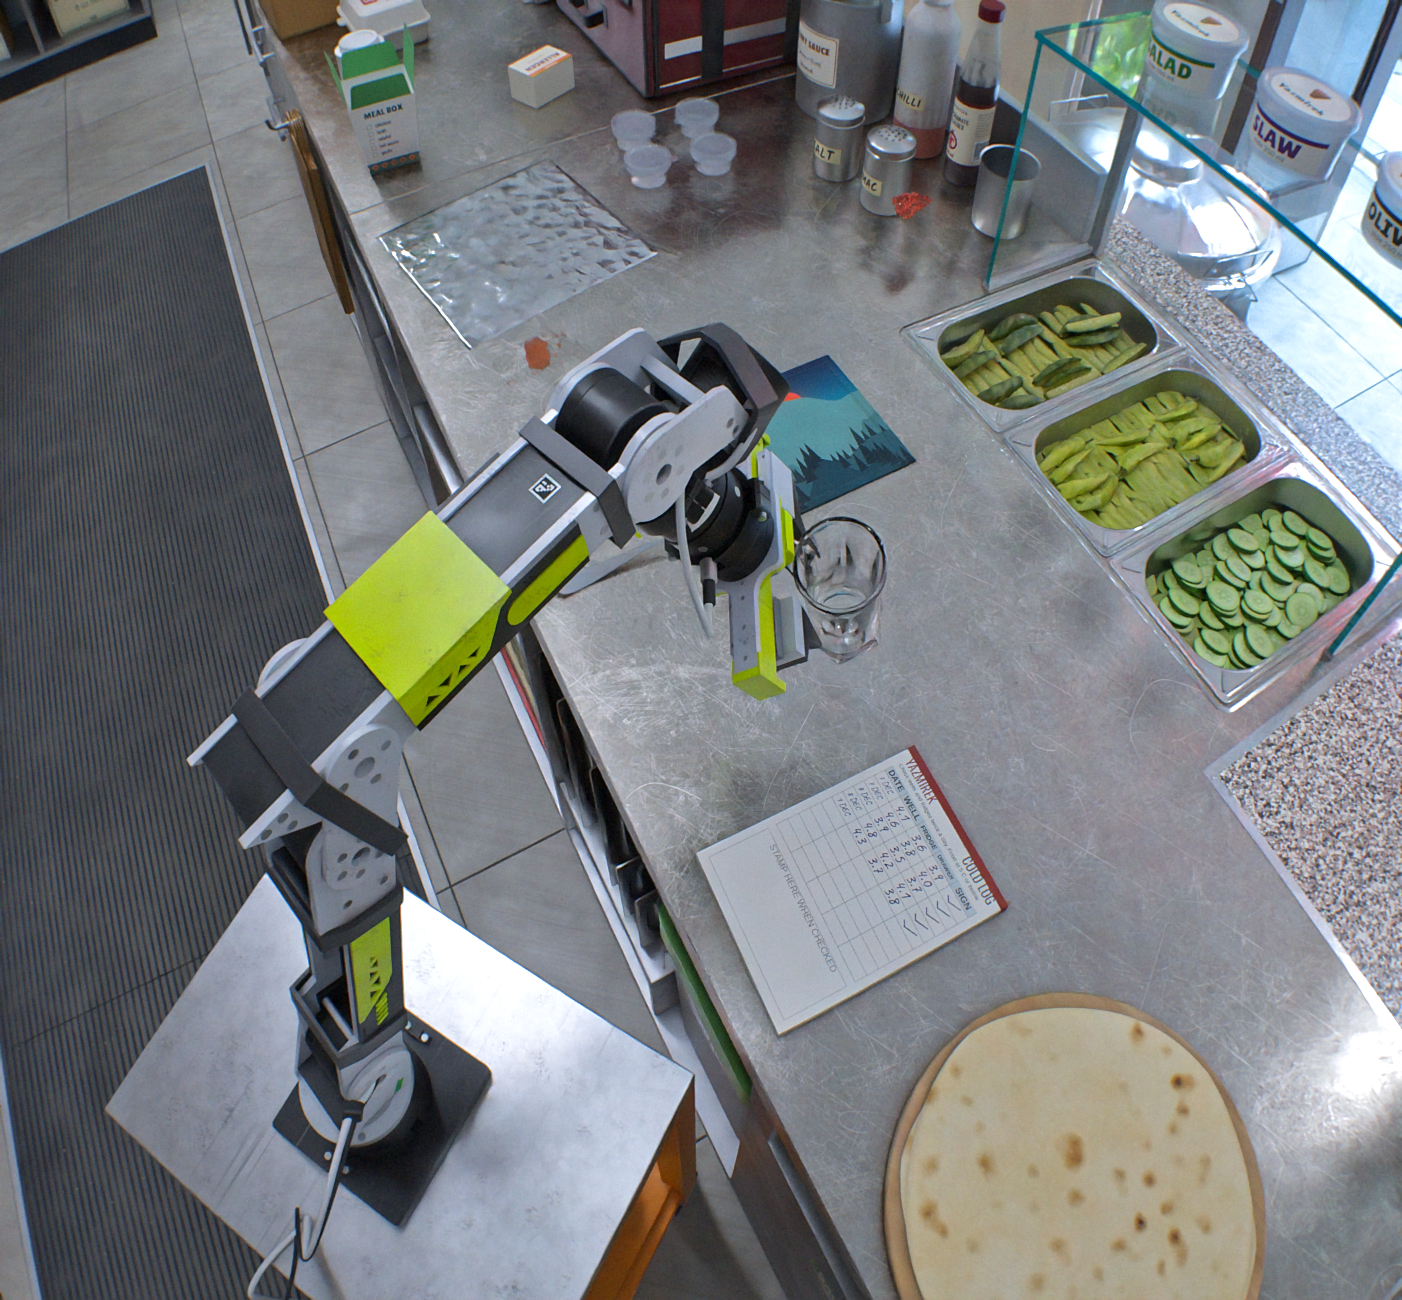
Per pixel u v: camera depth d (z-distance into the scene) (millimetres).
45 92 3544
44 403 2451
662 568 937
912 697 856
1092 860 769
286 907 880
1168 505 1011
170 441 2344
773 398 550
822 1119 670
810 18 1284
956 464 1005
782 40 1444
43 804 1802
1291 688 851
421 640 465
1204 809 789
